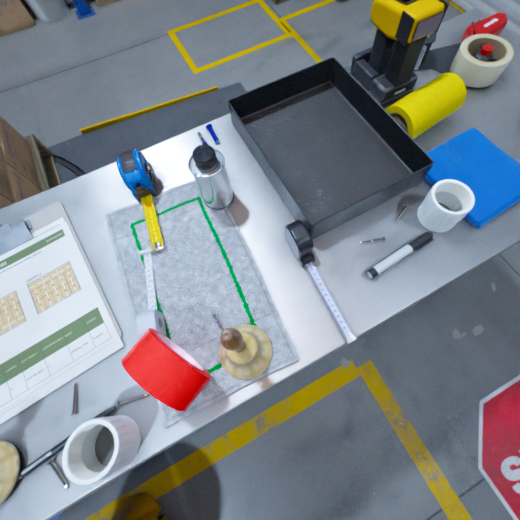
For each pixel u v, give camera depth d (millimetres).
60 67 2172
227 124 687
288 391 1286
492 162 602
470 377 1275
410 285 523
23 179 1359
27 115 1998
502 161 603
